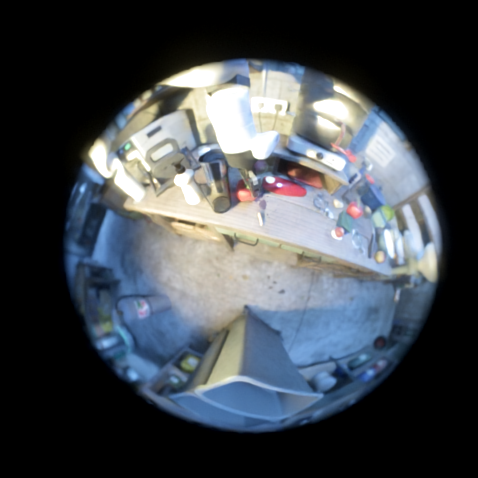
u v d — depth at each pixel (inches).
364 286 40.66
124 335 18.32
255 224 13.24
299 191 13.52
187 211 13.55
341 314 37.00
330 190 14.88
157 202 14.10
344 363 22.09
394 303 34.04
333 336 33.58
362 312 36.14
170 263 41.59
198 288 39.64
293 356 31.50
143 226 46.07
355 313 36.45
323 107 3.10
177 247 43.70
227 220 13.27
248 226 13.14
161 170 10.58
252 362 9.56
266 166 13.86
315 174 16.26
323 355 30.22
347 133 4.70
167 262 41.61
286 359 15.00
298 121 6.97
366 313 35.60
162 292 37.63
